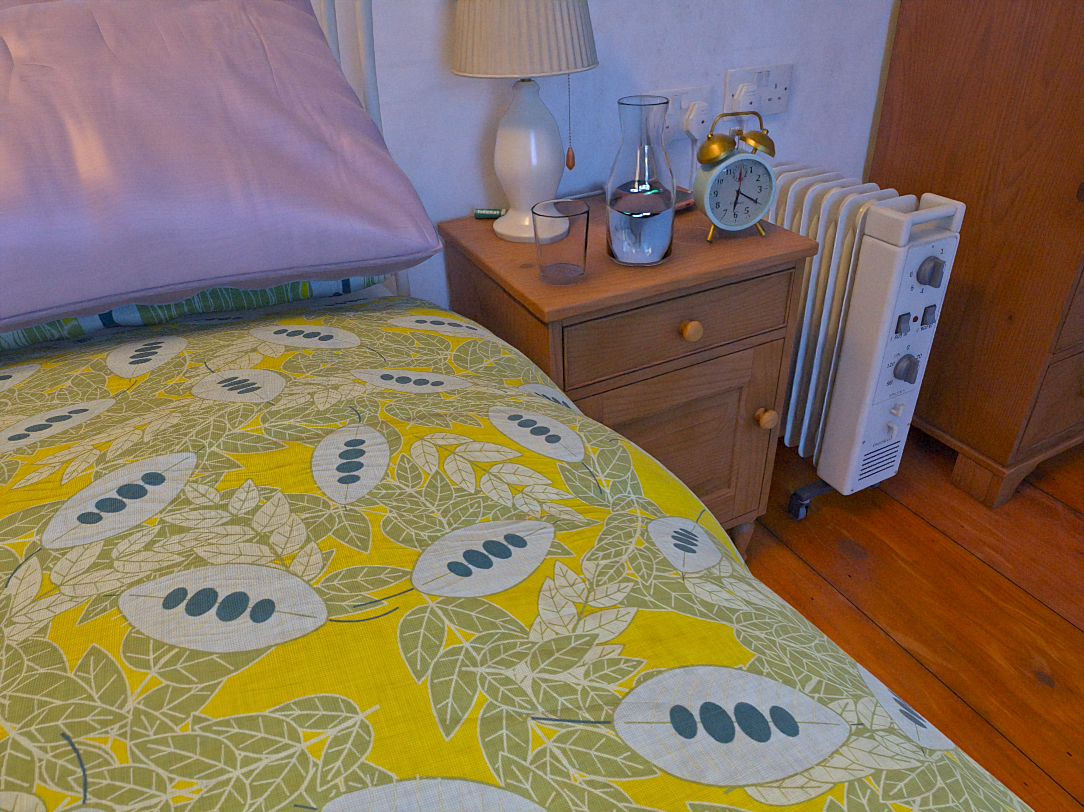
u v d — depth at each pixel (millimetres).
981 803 264
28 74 498
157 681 262
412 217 610
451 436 419
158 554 322
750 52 1259
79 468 366
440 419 439
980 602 1235
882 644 1173
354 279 747
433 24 1012
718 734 270
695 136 1256
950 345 1425
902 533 1387
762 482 1207
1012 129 1201
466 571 330
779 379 1101
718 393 1060
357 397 452
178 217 512
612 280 902
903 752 281
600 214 1121
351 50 981
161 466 366
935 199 1141
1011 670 1117
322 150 584
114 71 521
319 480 372
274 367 489
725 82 1265
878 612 1229
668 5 1152
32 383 481
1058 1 1081
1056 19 1091
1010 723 1041
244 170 534
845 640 1183
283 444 390
